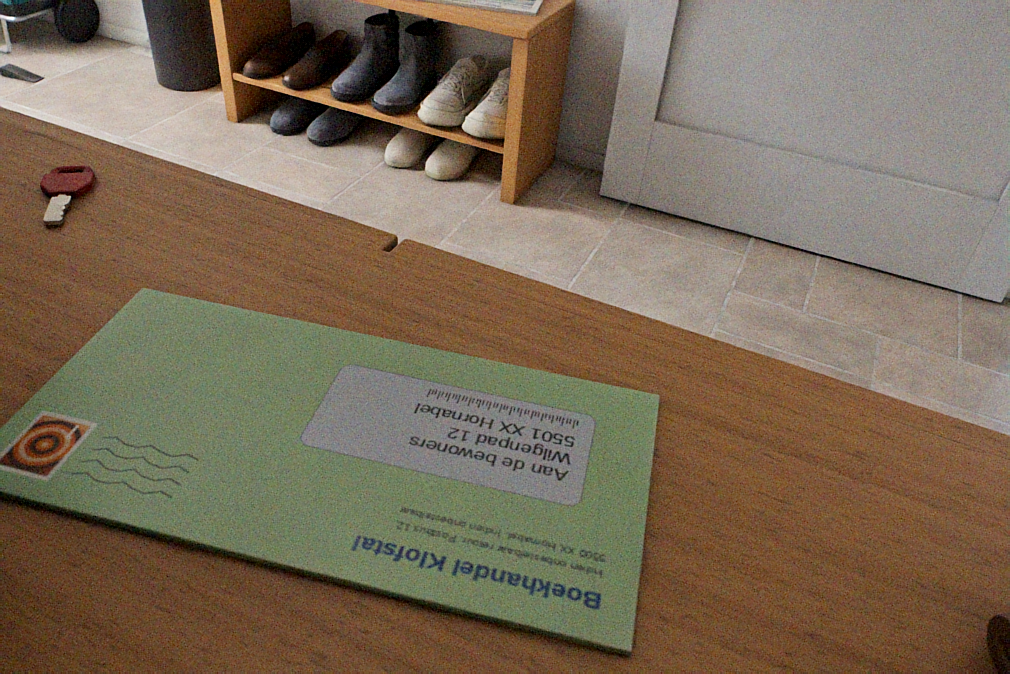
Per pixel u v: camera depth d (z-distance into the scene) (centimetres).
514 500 26.3
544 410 29.7
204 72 243.9
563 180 217.4
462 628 22.9
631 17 181.8
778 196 191.9
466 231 193.6
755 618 23.8
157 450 26.8
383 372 30.6
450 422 28.8
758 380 32.3
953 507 27.8
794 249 198.3
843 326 174.6
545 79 196.3
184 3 229.4
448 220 197.0
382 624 22.8
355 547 24.4
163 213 38.8
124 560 23.8
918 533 26.8
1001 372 166.1
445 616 23.1
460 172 213.6
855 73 171.1
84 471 25.9
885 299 184.0
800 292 183.6
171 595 23.0
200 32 236.8
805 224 193.2
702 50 181.1
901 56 165.8
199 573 23.6
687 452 28.9
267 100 239.0
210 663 21.5
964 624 24.1
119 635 21.9
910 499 27.9
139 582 23.3
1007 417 155.1
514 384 30.7
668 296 178.6
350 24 232.2
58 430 27.2
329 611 23.0
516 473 27.2
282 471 26.5
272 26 230.3
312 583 23.7
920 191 178.2
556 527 25.5
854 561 25.7
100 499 25.1
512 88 186.6
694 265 189.2
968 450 30.1
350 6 228.9
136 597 22.9
